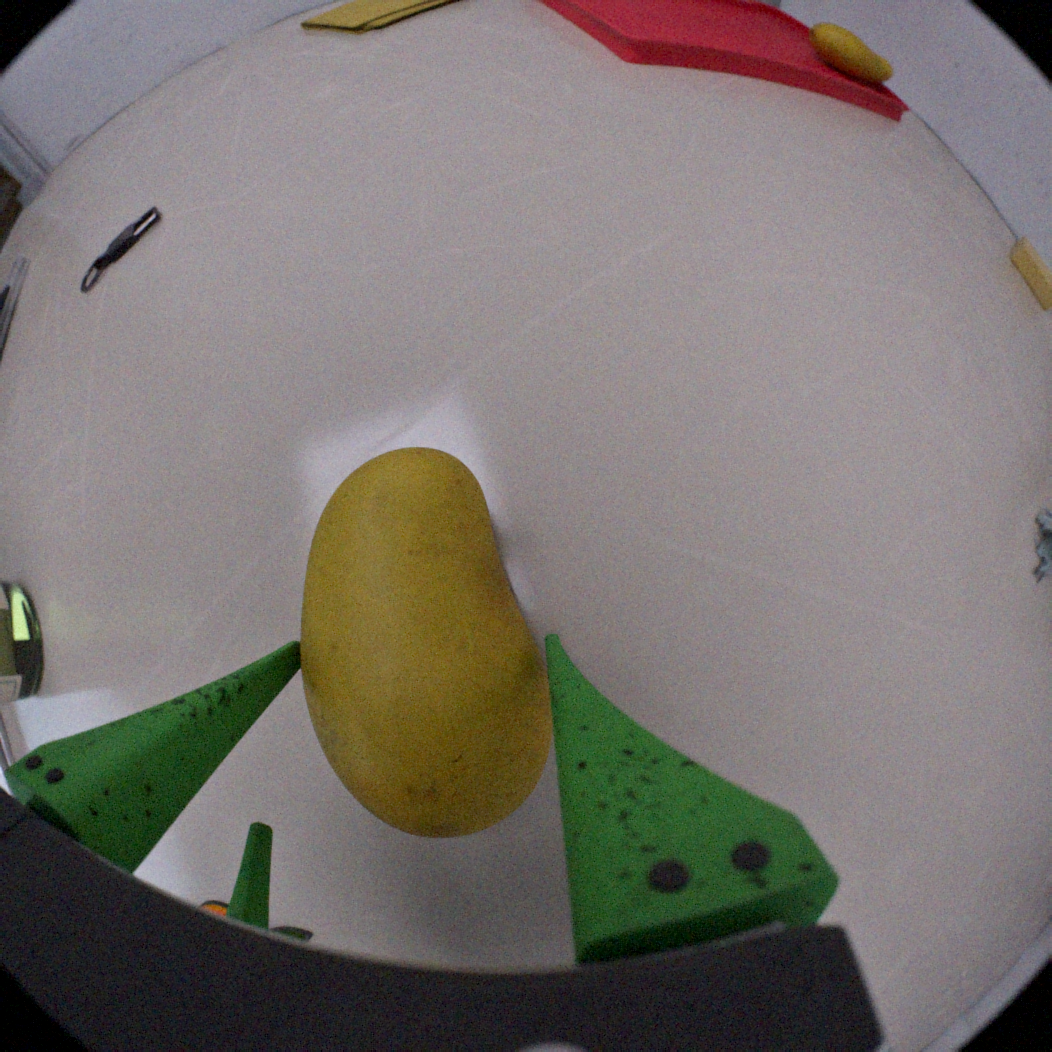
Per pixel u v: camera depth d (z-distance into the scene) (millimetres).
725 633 164
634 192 197
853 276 192
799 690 160
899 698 158
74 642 161
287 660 118
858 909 137
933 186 220
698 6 249
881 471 174
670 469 174
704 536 170
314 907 144
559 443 175
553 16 245
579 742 67
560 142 204
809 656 162
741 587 167
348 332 183
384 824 152
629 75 221
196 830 148
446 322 183
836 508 171
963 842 138
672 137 207
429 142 204
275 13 262
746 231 194
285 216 197
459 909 146
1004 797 140
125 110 264
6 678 123
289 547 169
